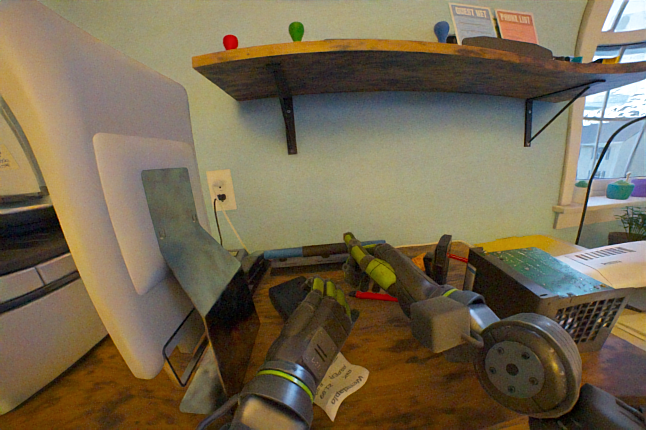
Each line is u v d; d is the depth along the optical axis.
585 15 0.454
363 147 0.544
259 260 0.473
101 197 0.124
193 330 0.234
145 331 0.150
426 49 0.299
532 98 0.498
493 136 0.550
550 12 0.454
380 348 0.276
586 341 0.198
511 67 0.327
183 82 0.472
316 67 0.350
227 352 0.205
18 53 0.083
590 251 0.347
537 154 0.570
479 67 0.343
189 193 0.227
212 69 0.307
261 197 0.565
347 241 0.288
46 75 0.089
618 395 0.164
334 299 0.244
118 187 0.133
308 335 0.199
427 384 0.215
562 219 0.623
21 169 0.478
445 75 0.395
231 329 0.223
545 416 0.093
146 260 0.155
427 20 0.460
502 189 0.595
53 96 0.092
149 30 0.425
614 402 0.092
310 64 0.336
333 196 0.574
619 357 0.194
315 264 0.518
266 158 0.538
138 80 0.156
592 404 0.086
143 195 0.157
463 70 0.364
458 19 0.365
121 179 0.135
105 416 0.174
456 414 0.176
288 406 0.133
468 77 0.398
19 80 0.084
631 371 0.181
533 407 0.096
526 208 0.617
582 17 0.461
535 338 0.107
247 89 0.421
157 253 0.169
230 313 0.227
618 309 0.185
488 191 0.594
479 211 0.610
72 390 0.199
